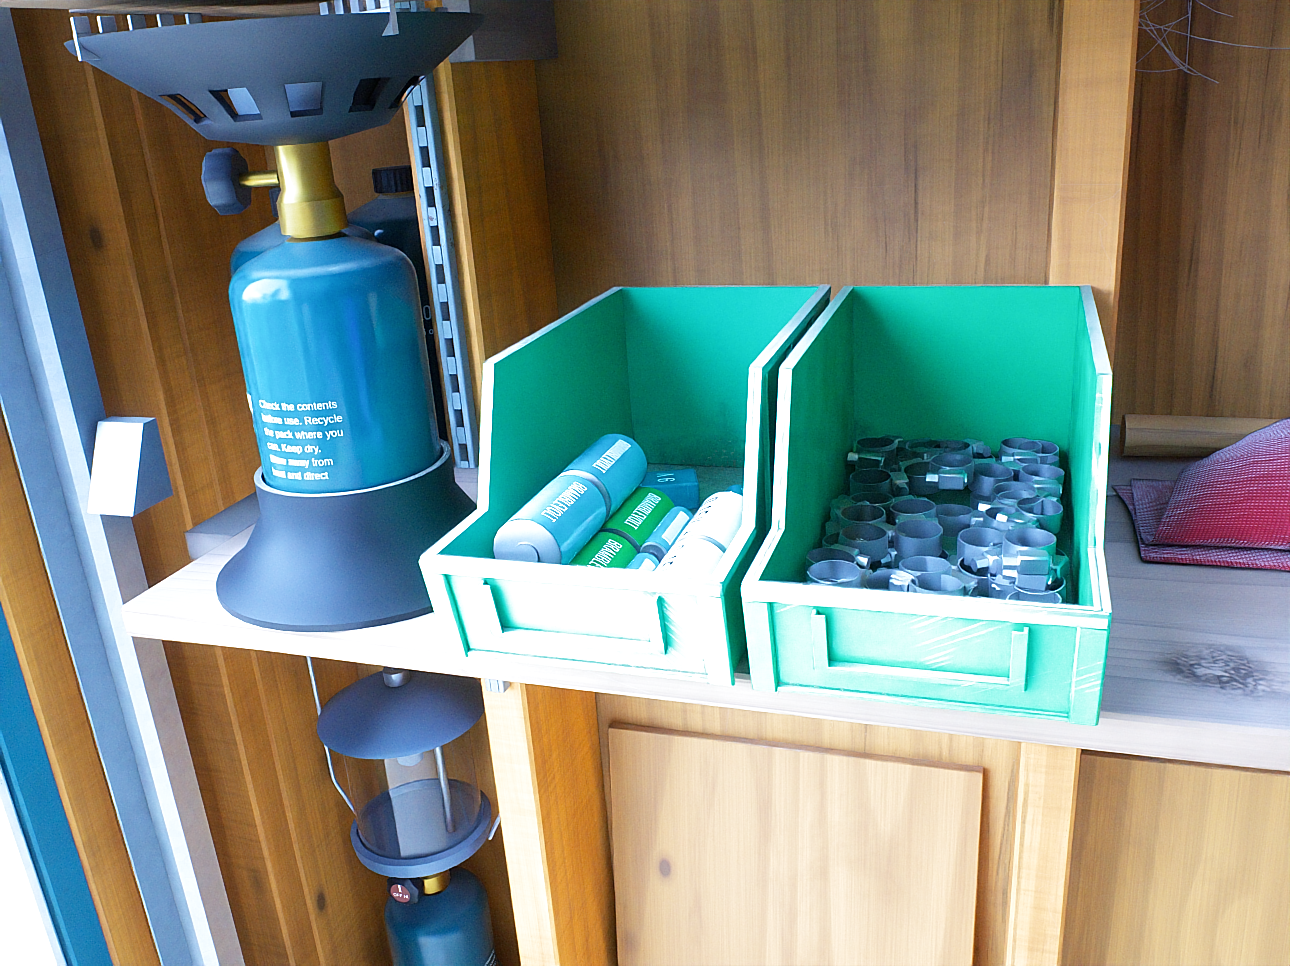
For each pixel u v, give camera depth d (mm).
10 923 745
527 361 580
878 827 947
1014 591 501
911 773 926
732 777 980
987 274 778
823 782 953
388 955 1173
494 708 876
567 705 948
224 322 883
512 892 942
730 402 716
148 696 711
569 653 503
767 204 809
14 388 659
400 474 588
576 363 645
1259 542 557
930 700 454
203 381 864
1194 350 753
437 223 730
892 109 759
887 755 940
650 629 473
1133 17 575
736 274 834
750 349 699
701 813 999
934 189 769
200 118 526
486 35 706
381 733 911
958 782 914
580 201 852
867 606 433
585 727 992
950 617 428
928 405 676
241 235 897
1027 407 658
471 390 777
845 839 960
